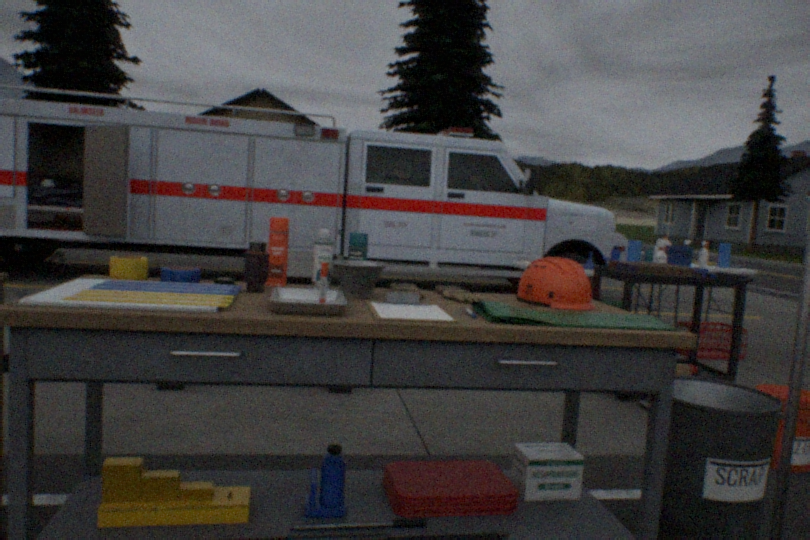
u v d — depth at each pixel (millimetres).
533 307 2142
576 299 2152
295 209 7766
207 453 2932
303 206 7778
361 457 3008
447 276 11411
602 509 2206
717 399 2419
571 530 2043
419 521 1989
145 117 7395
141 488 1912
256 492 2156
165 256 11529
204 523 1925
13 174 7217
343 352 1683
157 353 1606
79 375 1581
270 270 2172
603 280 12678
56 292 1719
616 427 3700
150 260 10715
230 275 9452
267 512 2025
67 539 1793
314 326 1639
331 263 2081
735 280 4222
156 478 1918
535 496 2237
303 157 7719
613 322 1911
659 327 1887
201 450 2961
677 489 2141
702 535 2109
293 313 1705
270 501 2099
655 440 1876
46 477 2584
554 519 2109
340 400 3851
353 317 1724
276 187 7703
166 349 1608
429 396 4057
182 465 2785
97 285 1881
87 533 1831
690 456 2105
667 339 1806
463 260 8402
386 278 10446
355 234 2224
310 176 7755
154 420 3305
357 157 8069
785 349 6538
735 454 2057
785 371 5502
